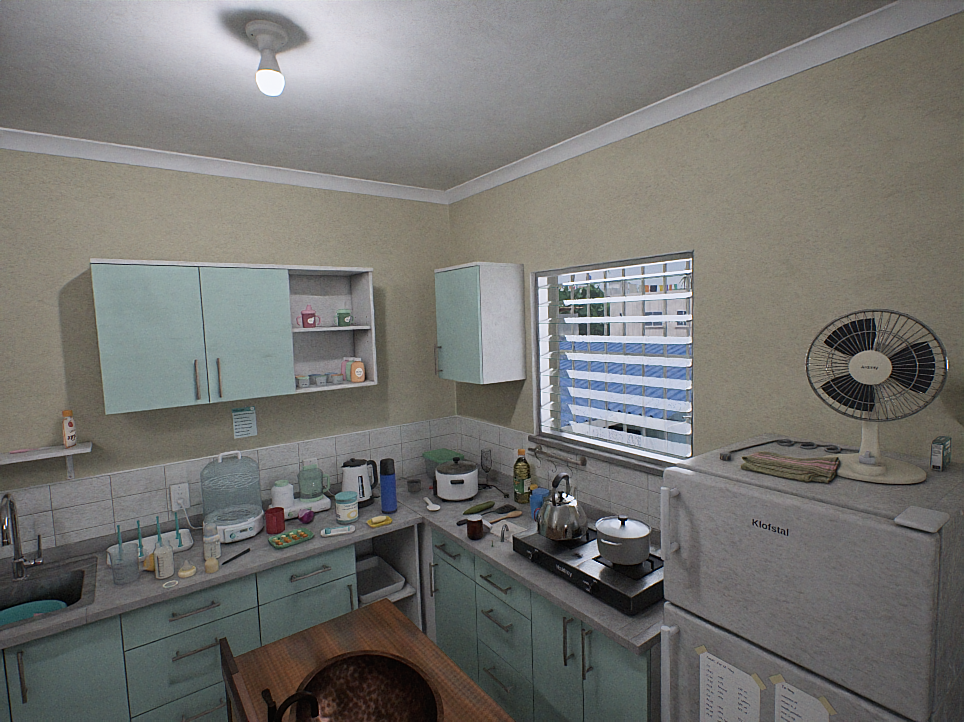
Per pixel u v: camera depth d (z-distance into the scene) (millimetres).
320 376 2498
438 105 1824
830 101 1470
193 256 2335
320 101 1759
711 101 1741
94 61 1449
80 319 2105
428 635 2578
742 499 1160
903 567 926
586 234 2254
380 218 2873
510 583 1973
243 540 2230
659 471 2014
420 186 2923
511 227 2665
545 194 2443
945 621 969
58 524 2094
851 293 1465
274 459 2592
